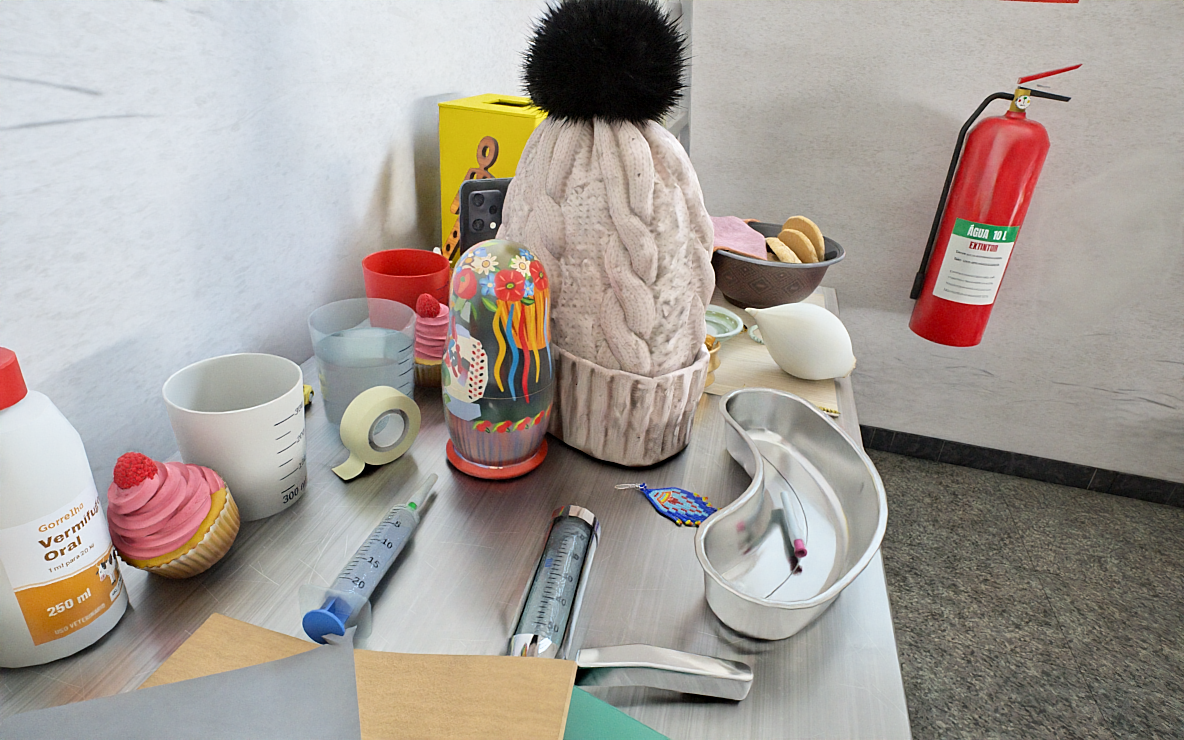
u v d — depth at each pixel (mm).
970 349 2018
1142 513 2009
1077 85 1690
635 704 359
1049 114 1728
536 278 464
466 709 309
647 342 500
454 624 396
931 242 1800
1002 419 2081
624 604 418
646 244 467
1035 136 1596
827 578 449
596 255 494
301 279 684
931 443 2155
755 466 514
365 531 459
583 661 350
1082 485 2091
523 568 438
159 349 529
